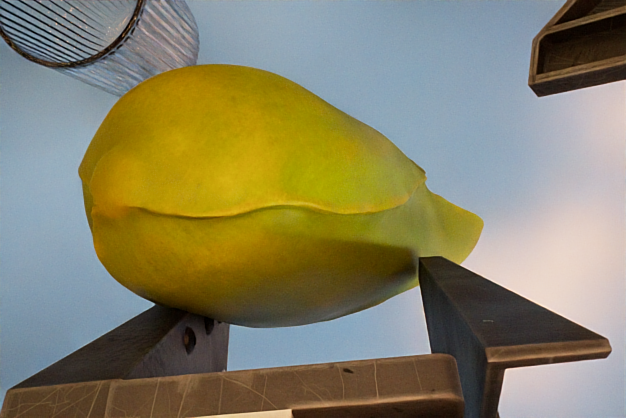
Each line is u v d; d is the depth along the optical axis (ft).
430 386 0.325
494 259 1.389
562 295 1.372
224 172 0.431
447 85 1.411
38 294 1.495
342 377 0.332
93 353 0.421
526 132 1.390
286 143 0.457
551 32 0.456
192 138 0.437
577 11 0.454
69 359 0.413
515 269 1.383
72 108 1.501
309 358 1.424
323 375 0.334
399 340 1.405
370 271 0.581
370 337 1.412
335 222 0.493
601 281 1.364
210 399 0.331
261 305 0.506
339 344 1.418
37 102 1.510
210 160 0.433
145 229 0.440
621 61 0.413
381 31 1.430
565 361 0.351
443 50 1.414
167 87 0.464
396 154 0.626
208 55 1.470
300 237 0.472
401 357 0.337
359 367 0.335
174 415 0.327
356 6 1.438
